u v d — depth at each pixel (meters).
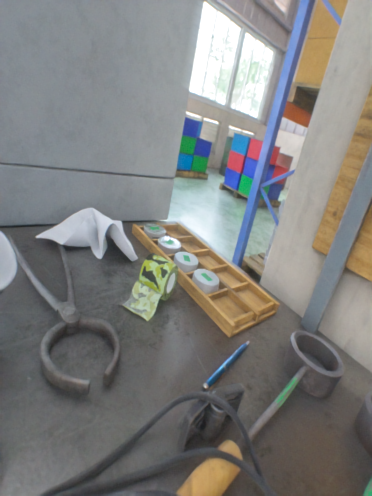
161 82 0.681
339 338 0.481
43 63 0.513
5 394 0.262
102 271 0.483
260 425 0.287
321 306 0.471
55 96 0.545
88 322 0.350
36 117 0.538
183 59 0.697
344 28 0.441
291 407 0.339
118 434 0.259
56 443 0.239
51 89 0.537
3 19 0.457
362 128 0.416
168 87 0.699
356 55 0.430
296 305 0.542
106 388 0.296
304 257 0.522
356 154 0.425
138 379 0.316
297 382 0.345
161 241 0.589
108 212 0.721
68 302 0.367
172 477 0.240
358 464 0.298
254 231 3.950
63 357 0.314
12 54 0.480
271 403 0.337
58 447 0.237
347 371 0.428
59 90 0.546
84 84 0.571
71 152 0.605
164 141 0.752
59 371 0.275
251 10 7.212
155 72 0.661
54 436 0.243
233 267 0.590
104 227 0.496
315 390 0.361
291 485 0.261
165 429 0.275
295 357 0.374
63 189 0.623
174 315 0.433
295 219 0.531
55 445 0.237
